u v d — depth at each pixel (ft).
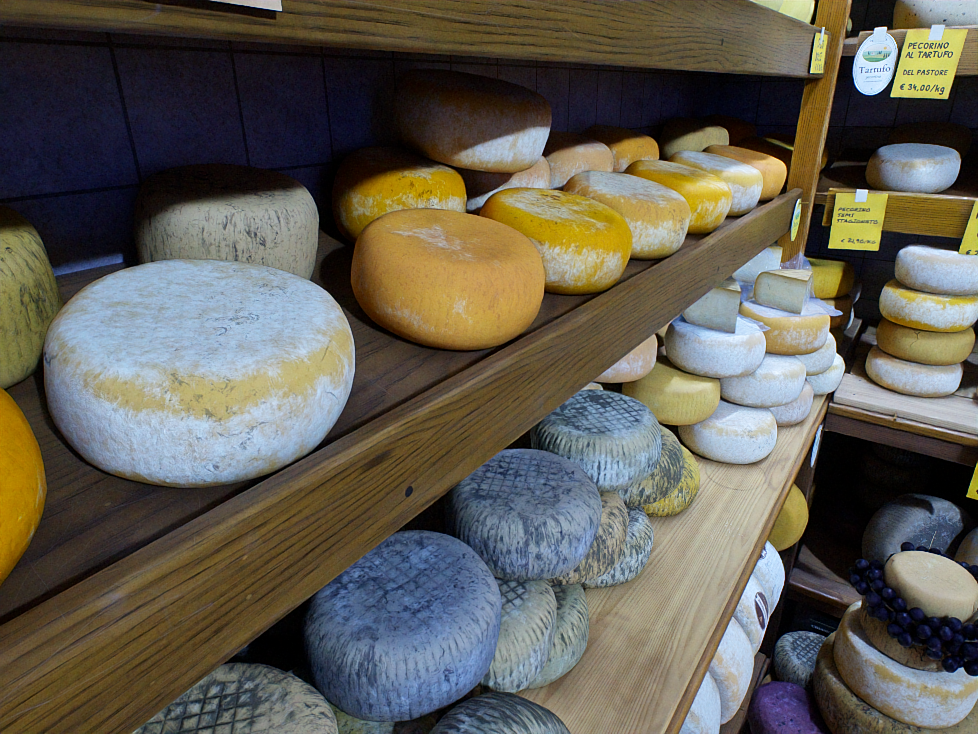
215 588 0.910
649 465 2.246
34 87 1.451
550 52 1.312
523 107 1.968
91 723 0.798
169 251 1.439
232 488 1.069
